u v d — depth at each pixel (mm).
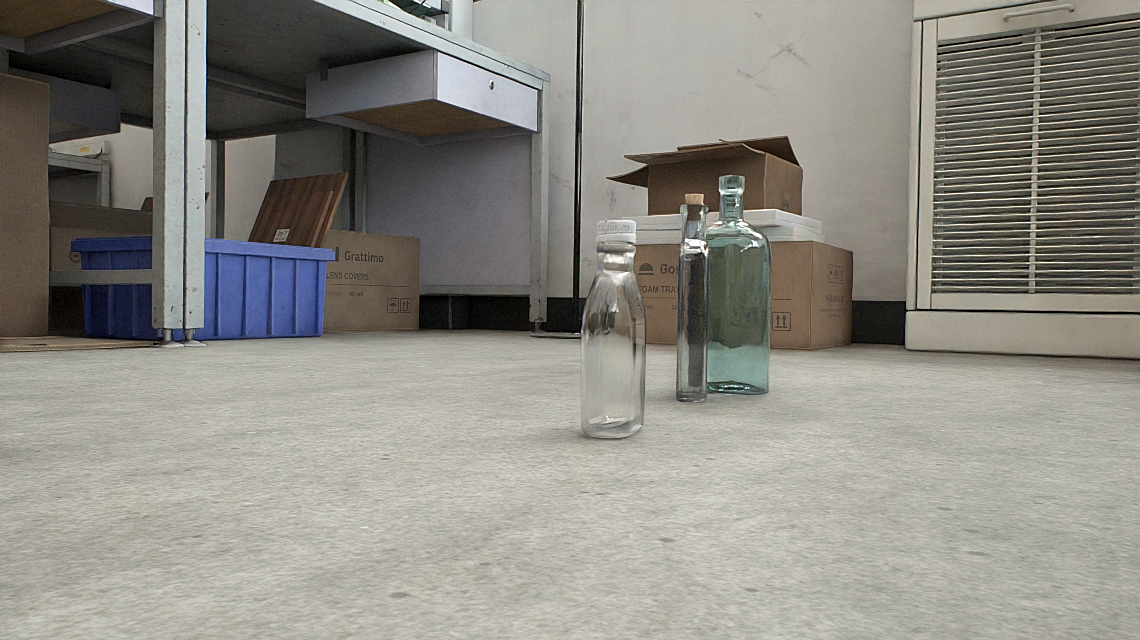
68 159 4021
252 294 1987
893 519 382
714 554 324
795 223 1972
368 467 483
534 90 2603
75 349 1498
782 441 599
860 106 2293
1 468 465
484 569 302
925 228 1898
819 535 354
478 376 1086
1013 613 266
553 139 2819
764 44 2434
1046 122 1789
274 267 2040
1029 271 1790
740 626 252
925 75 1896
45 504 386
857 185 2299
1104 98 1734
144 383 934
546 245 2665
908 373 1247
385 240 2695
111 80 2680
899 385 1050
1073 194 1762
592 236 2742
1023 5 1806
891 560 320
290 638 238
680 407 789
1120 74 1703
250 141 3642
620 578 294
